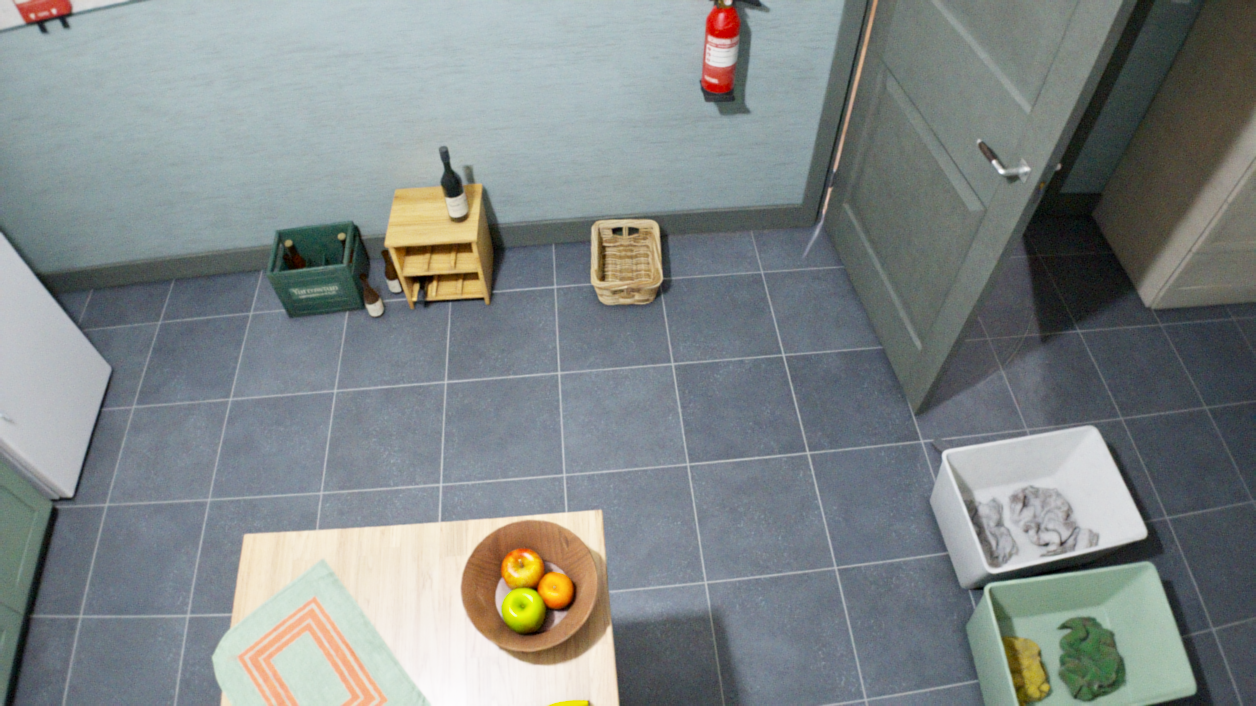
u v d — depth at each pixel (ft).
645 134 8.782
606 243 10.019
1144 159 9.180
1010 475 7.848
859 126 8.585
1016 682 6.541
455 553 4.552
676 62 8.026
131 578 7.271
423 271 8.856
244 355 8.955
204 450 8.183
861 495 7.939
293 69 7.522
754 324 9.250
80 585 7.191
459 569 4.493
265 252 9.521
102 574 7.278
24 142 7.604
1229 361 8.969
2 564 6.455
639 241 9.836
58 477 7.406
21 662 6.659
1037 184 5.686
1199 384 8.758
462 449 8.240
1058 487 7.952
